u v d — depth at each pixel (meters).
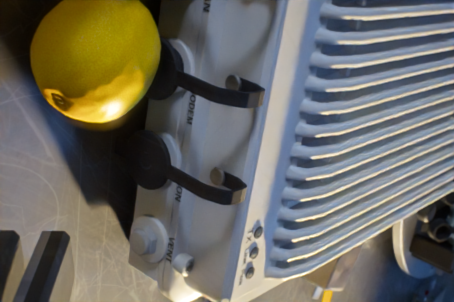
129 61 0.326
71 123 0.393
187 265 0.427
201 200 0.417
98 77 0.319
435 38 0.516
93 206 0.431
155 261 0.433
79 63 0.316
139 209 0.438
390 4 0.436
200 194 0.381
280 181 0.421
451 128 0.606
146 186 0.410
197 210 0.421
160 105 0.409
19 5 0.340
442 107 0.562
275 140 0.400
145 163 0.408
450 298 1.198
